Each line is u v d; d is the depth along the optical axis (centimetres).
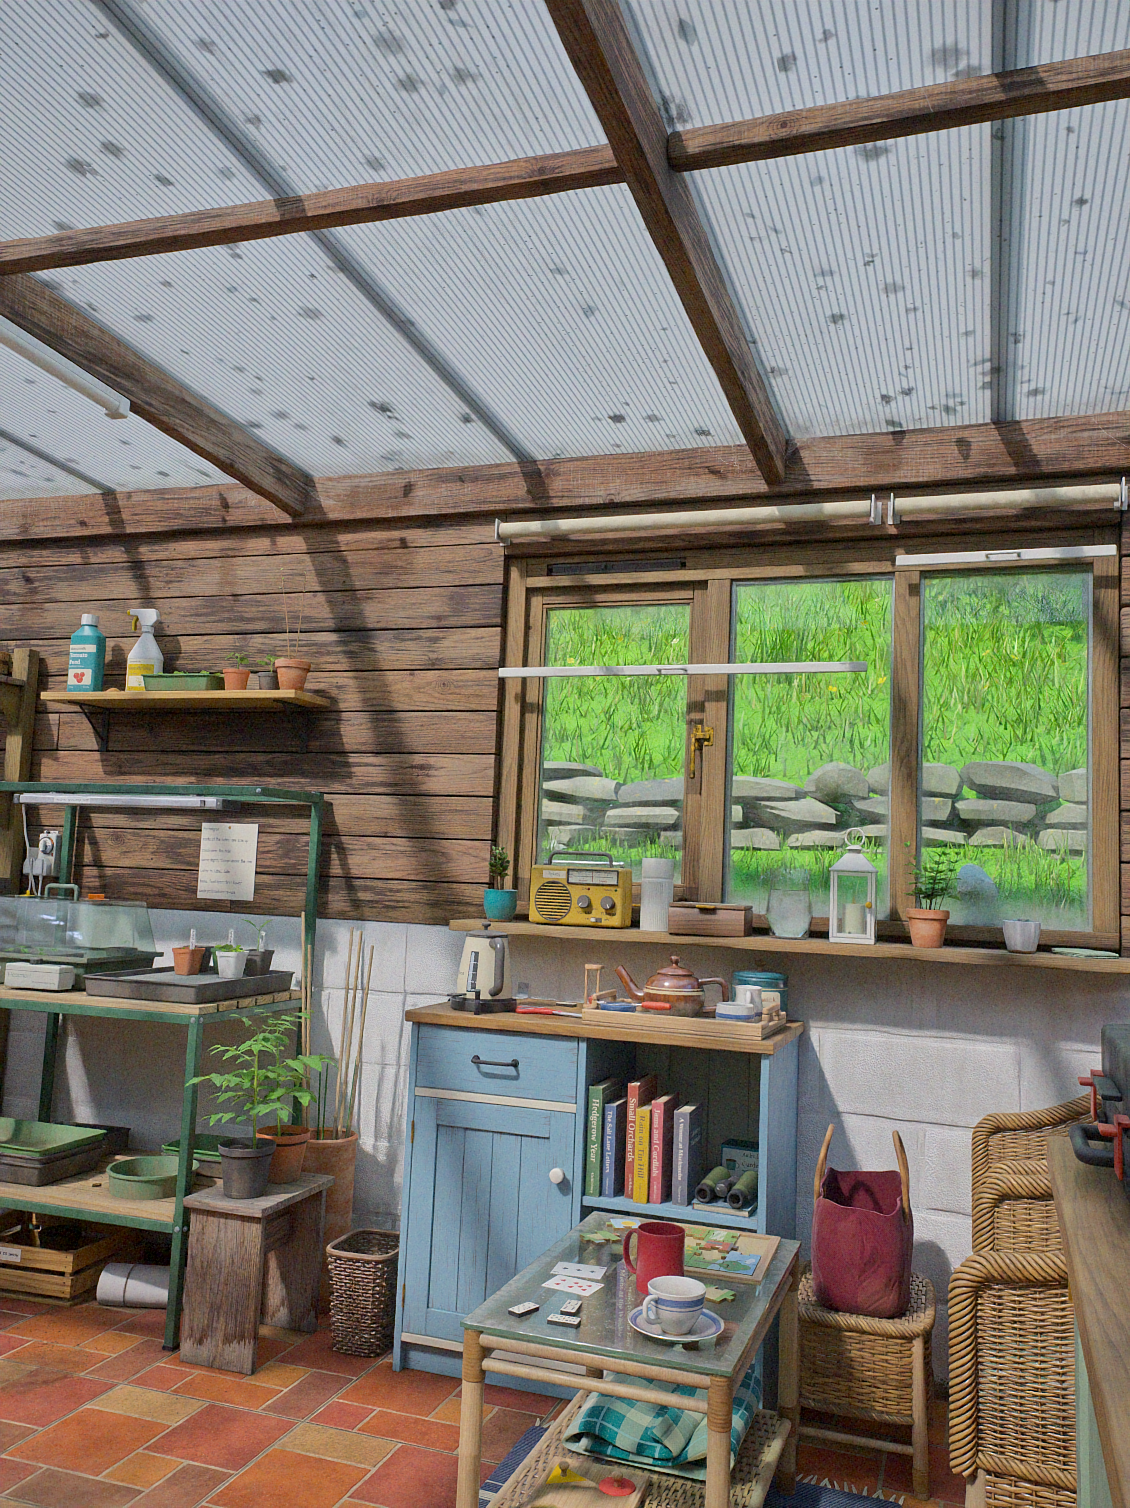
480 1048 276.1
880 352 262.6
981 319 247.2
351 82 190.3
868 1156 286.0
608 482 322.1
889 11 169.9
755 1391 223.7
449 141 202.4
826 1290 239.7
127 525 373.6
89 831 370.4
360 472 349.4
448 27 177.7
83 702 360.1
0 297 246.4
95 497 378.8
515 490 331.0
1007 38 173.7
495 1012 284.0
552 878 303.5
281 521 355.2
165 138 207.0
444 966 326.8
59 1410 251.5
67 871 366.5
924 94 182.5
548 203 217.3
